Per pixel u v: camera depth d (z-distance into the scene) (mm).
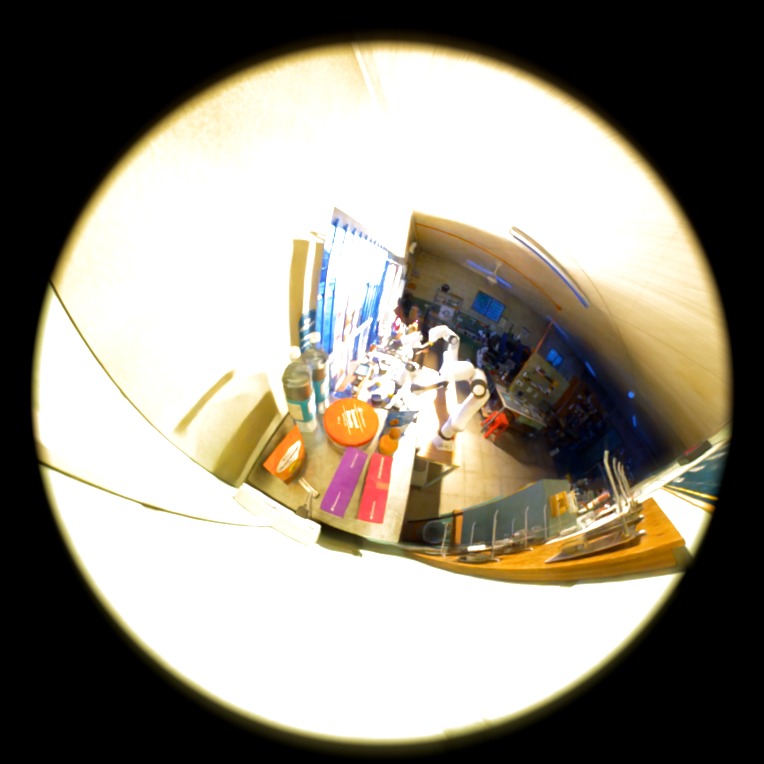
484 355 4717
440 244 2008
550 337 3478
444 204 630
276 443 469
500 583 59
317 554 148
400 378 1067
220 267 117
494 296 3568
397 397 1422
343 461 385
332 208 257
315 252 343
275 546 103
